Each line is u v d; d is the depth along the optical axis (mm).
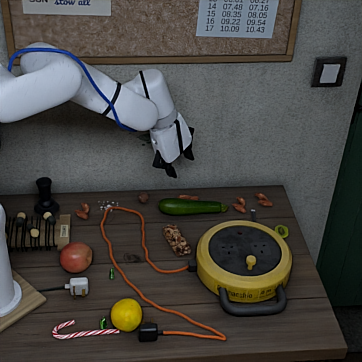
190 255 1642
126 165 1806
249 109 1733
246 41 1596
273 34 1592
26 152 1744
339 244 2422
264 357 1413
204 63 1632
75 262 1529
